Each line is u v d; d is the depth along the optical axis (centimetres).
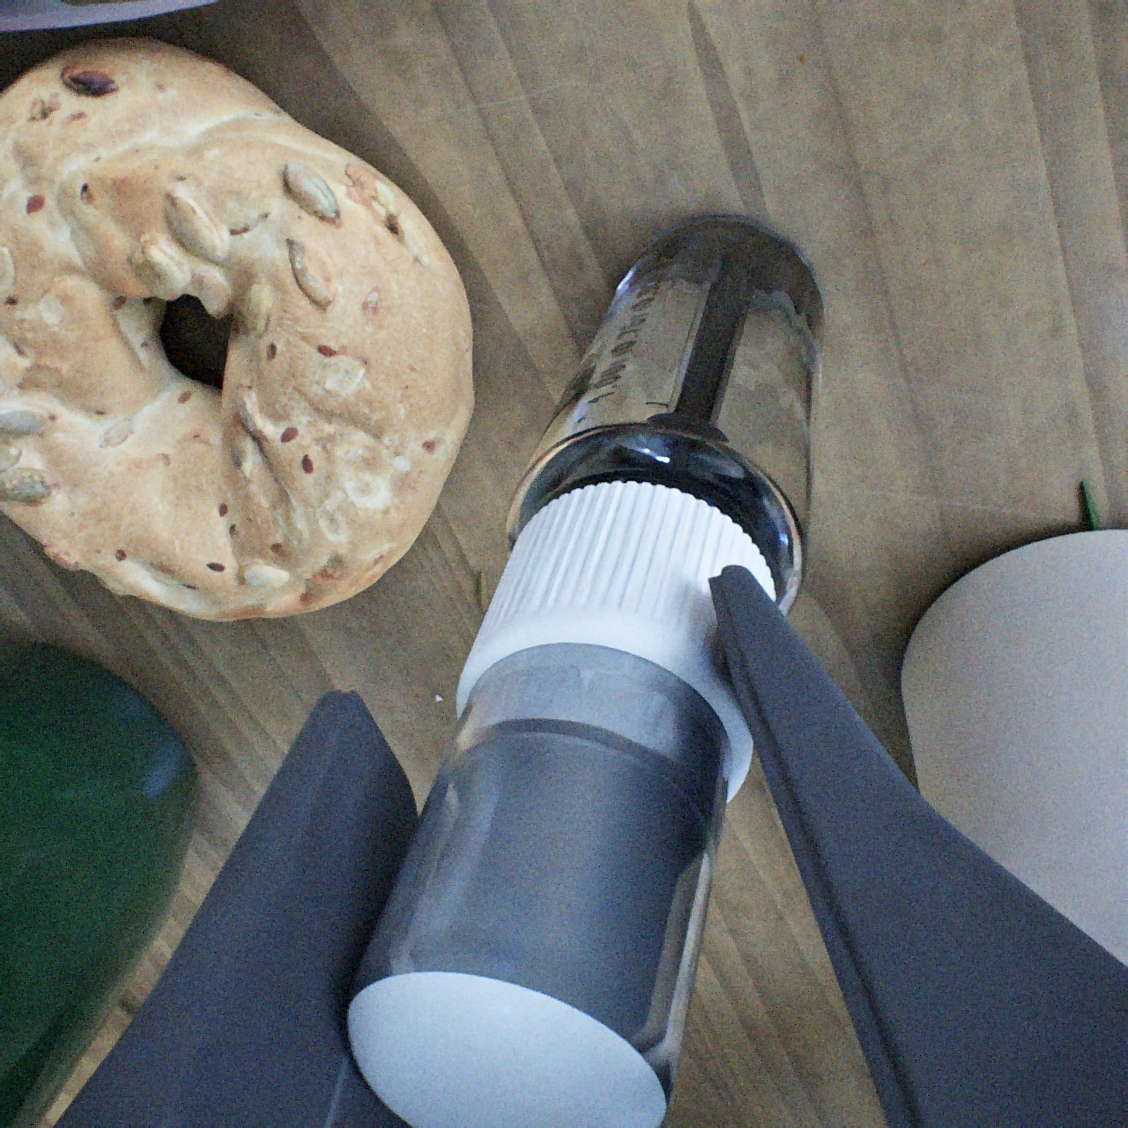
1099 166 12.7
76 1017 19.5
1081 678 13.5
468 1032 5.4
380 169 14.9
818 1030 25.0
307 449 14.4
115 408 16.1
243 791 24.9
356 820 7.3
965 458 15.4
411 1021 5.5
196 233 13.5
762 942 23.5
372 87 14.3
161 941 30.4
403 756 22.7
